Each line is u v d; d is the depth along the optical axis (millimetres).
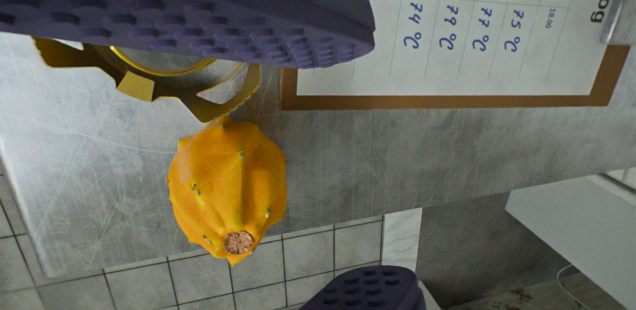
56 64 180
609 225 1278
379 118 309
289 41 56
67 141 252
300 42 56
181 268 1381
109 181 270
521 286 1972
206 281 1432
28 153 249
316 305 68
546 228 1505
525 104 339
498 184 374
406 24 280
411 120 318
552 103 347
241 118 278
